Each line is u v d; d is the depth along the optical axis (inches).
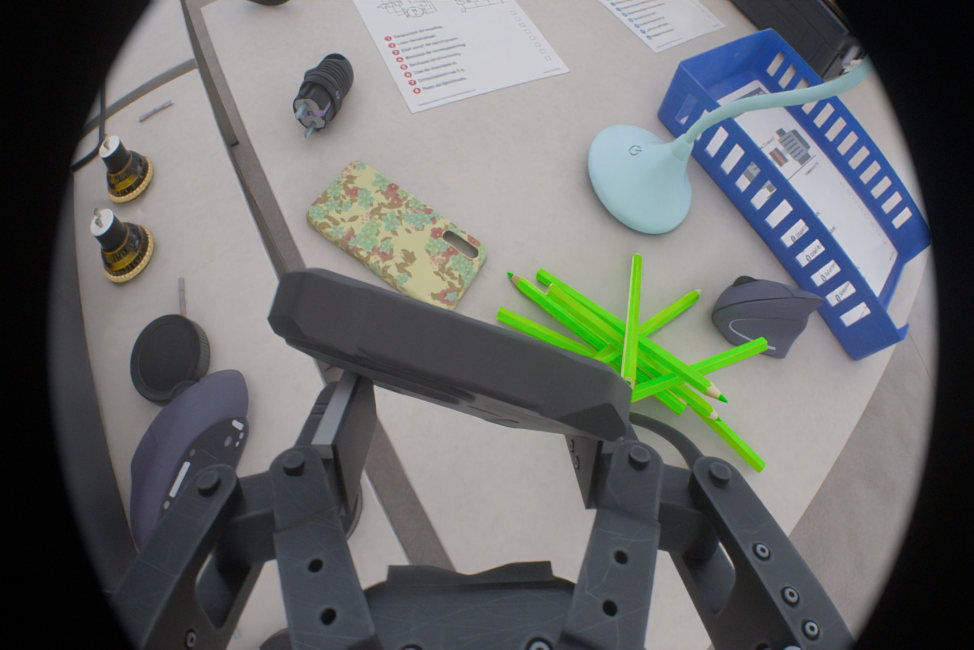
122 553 8.19
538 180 15.51
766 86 20.90
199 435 8.71
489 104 16.64
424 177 14.72
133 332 11.05
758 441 12.99
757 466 12.10
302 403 11.21
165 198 12.82
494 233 14.30
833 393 14.23
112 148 11.15
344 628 2.14
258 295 12.13
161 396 10.17
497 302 13.33
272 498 3.11
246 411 10.28
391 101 15.88
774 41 19.43
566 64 18.49
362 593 2.33
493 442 11.66
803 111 19.87
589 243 14.80
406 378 2.87
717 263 15.48
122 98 14.26
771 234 15.86
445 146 15.41
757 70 20.96
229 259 12.40
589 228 15.05
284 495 3.15
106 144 10.87
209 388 9.43
